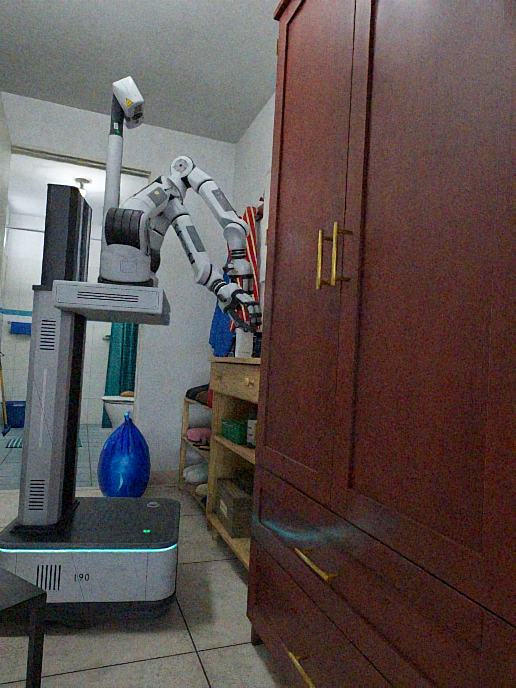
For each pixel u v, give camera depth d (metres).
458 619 0.635
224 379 1.974
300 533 1.101
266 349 1.357
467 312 0.664
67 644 1.322
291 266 1.248
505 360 0.590
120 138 1.639
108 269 1.407
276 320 1.321
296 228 1.233
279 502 1.224
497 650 0.575
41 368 1.467
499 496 0.586
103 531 1.486
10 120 2.766
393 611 0.773
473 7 0.691
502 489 0.582
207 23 2.103
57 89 2.699
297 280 1.206
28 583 0.466
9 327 5.171
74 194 1.518
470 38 0.693
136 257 1.408
